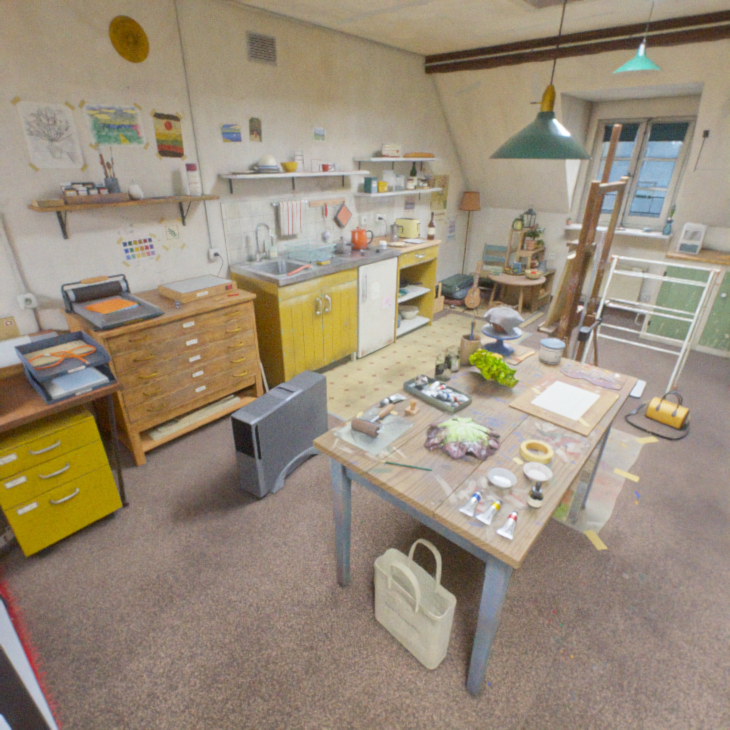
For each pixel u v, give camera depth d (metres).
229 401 2.914
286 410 2.266
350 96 3.587
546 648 1.599
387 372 3.611
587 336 2.387
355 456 1.420
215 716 1.398
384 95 3.871
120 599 1.761
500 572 1.174
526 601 1.767
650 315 4.218
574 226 4.747
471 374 1.958
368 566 1.911
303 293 3.075
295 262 3.292
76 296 2.372
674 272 3.978
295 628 1.659
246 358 2.860
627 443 2.743
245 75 2.873
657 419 2.962
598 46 3.241
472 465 1.384
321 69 3.300
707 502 2.282
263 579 1.849
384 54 3.728
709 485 2.400
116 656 1.562
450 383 1.880
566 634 1.646
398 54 3.851
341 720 1.391
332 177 3.701
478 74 4.010
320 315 3.273
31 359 1.807
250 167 3.099
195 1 2.522
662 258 4.479
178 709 1.414
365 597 1.777
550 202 4.915
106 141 2.398
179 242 2.874
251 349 2.869
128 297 2.531
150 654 1.569
